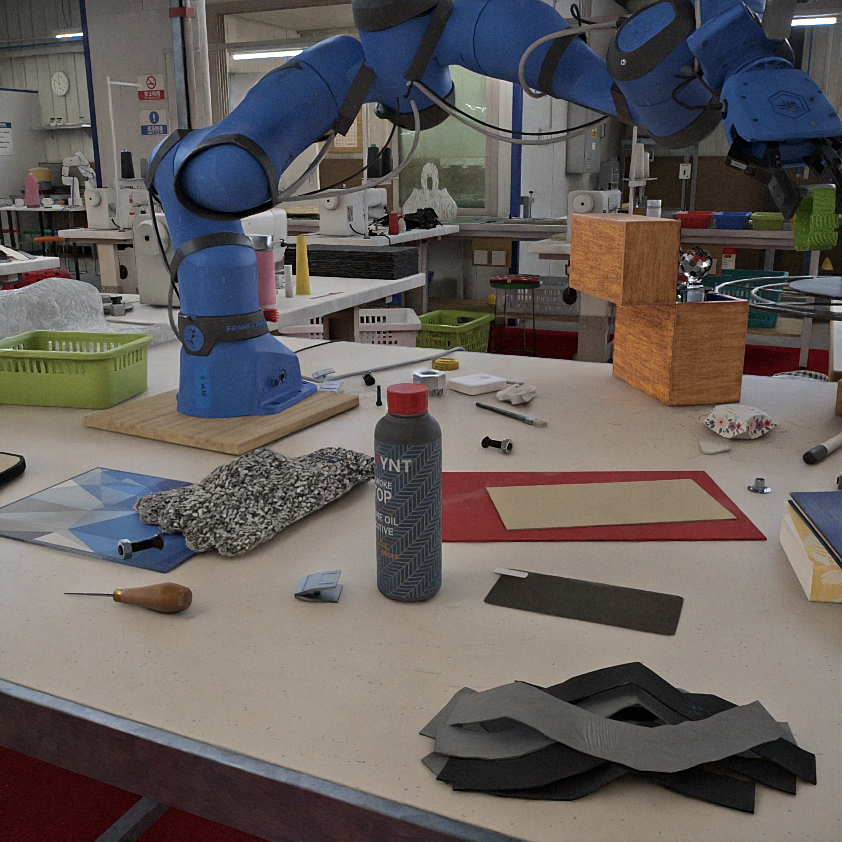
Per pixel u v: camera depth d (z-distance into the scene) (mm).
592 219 1372
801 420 1274
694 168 8526
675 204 8786
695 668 649
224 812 562
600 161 7559
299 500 926
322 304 2480
